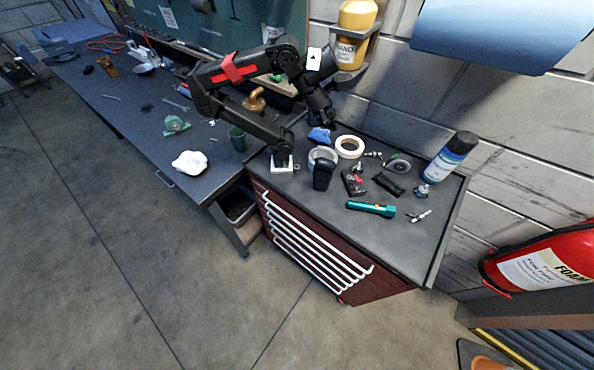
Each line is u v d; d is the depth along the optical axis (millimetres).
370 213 642
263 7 821
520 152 609
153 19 1435
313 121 884
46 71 3359
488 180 714
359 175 735
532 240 643
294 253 1226
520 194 678
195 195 784
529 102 528
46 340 1246
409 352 1155
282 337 1215
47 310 1343
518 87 523
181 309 1320
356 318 1259
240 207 1504
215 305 1327
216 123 1054
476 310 1114
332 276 1011
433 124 713
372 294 805
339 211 650
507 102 554
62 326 1286
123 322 1288
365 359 1143
